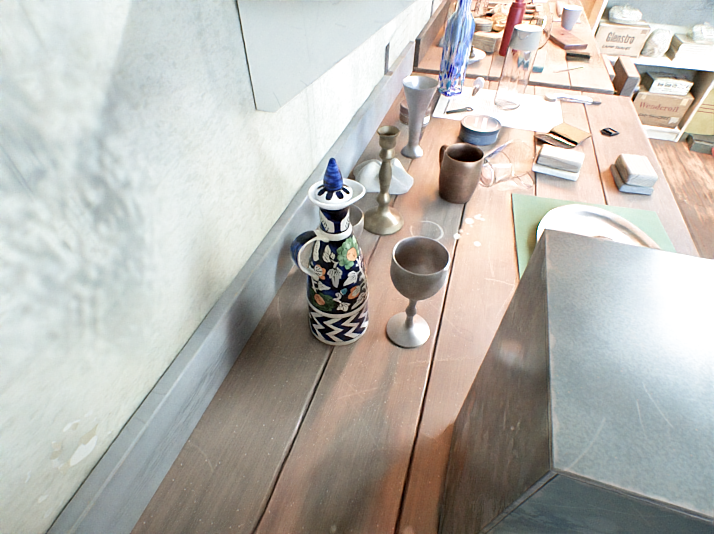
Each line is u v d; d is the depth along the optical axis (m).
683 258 0.225
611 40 2.549
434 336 0.549
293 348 0.534
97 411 0.335
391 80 1.021
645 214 0.741
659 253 0.228
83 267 0.290
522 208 0.753
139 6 0.286
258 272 0.524
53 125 0.246
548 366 0.176
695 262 0.223
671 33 2.625
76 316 0.294
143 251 0.345
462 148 0.754
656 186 0.815
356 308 0.493
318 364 0.517
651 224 0.720
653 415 0.160
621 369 0.175
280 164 0.563
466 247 0.680
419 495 0.408
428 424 0.461
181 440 0.434
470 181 0.724
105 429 0.349
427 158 0.892
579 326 0.191
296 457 0.434
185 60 0.341
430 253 0.483
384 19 0.356
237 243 0.497
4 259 0.237
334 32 0.377
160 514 0.395
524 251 0.667
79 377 0.309
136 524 0.389
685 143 2.795
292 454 0.437
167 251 0.374
